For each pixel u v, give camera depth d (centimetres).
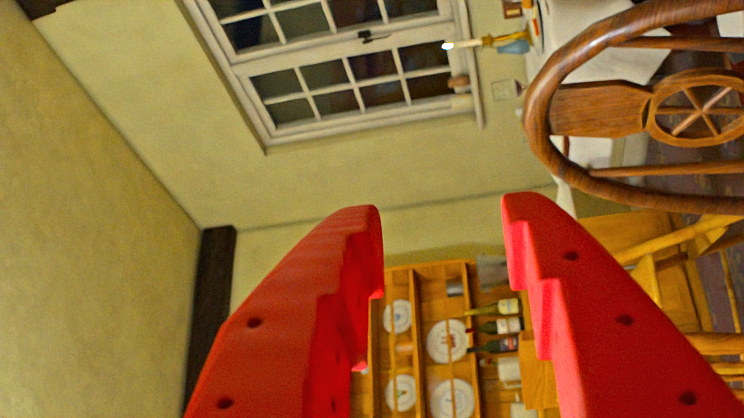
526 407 141.6
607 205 365.0
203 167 357.8
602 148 177.0
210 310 379.1
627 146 348.5
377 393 327.2
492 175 371.7
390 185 377.9
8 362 220.6
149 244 345.3
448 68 311.8
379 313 358.2
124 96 305.6
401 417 323.4
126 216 325.4
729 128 60.5
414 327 329.6
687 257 196.3
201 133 332.6
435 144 346.4
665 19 47.0
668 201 70.9
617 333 5.4
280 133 349.0
